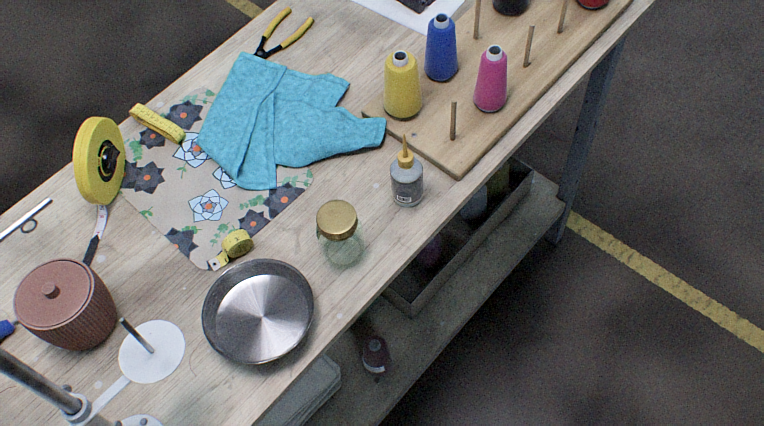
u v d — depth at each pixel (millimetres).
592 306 1827
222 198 1105
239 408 940
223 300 1006
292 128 1124
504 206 1658
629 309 1817
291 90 1203
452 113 1056
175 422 936
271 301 1001
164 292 1032
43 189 1137
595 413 1693
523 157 2070
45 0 2524
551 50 1191
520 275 1883
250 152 1129
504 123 1123
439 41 1098
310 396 1457
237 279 1012
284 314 989
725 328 1778
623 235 1923
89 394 964
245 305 1000
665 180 2000
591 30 1207
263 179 1113
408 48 1239
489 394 1730
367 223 1068
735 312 1797
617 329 1793
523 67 1177
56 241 1087
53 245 1084
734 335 1768
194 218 1090
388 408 1522
